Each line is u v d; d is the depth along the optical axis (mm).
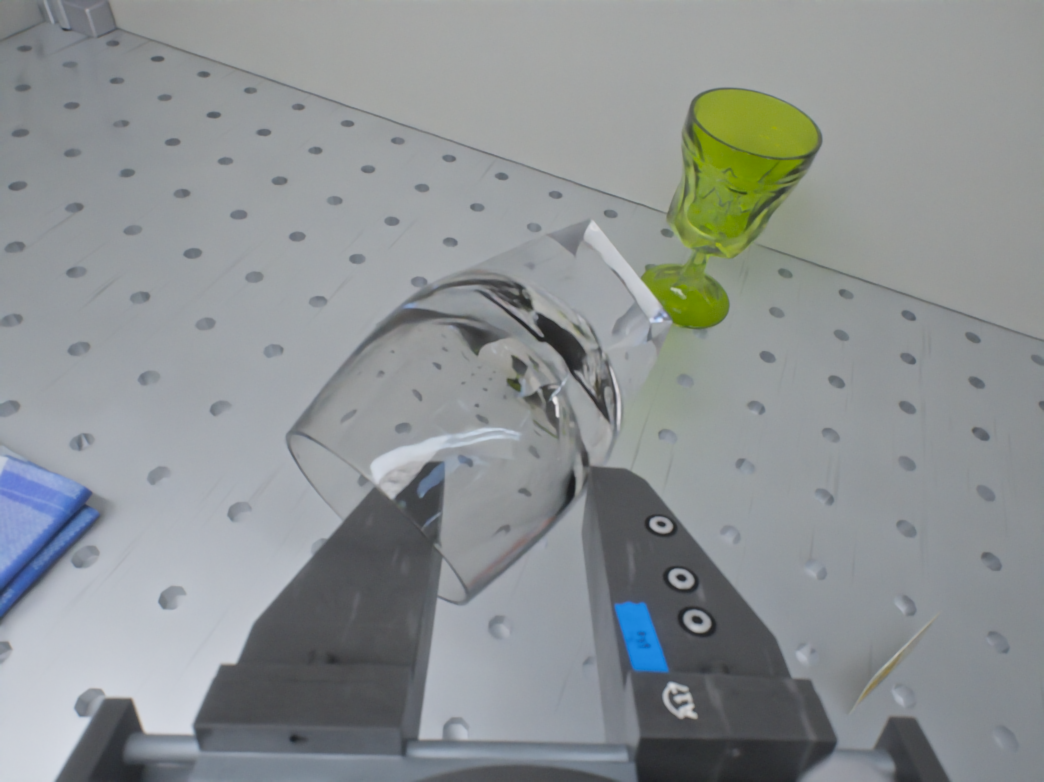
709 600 150
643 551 162
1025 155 465
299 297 475
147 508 362
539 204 581
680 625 143
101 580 335
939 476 447
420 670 141
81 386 405
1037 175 470
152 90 615
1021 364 530
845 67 468
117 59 641
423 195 568
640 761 118
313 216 533
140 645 319
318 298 481
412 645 135
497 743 124
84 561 352
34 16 656
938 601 388
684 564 159
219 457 387
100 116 580
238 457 389
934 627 378
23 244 476
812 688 124
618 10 495
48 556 331
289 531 364
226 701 115
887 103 473
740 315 524
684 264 555
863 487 433
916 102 467
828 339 519
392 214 547
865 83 470
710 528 399
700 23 482
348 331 461
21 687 302
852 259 563
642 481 185
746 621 145
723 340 503
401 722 114
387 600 144
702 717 117
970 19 424
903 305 558
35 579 328
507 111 584
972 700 354
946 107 462
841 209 537
